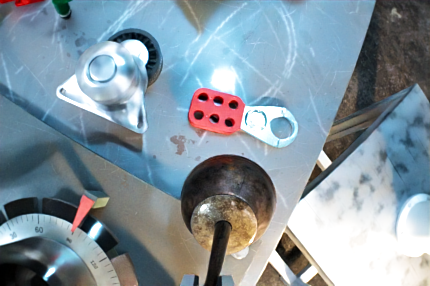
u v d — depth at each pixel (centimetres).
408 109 56.0
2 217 22.2
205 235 20.0
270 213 22.5
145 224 27.8
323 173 55.2
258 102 32.8
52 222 22.5
